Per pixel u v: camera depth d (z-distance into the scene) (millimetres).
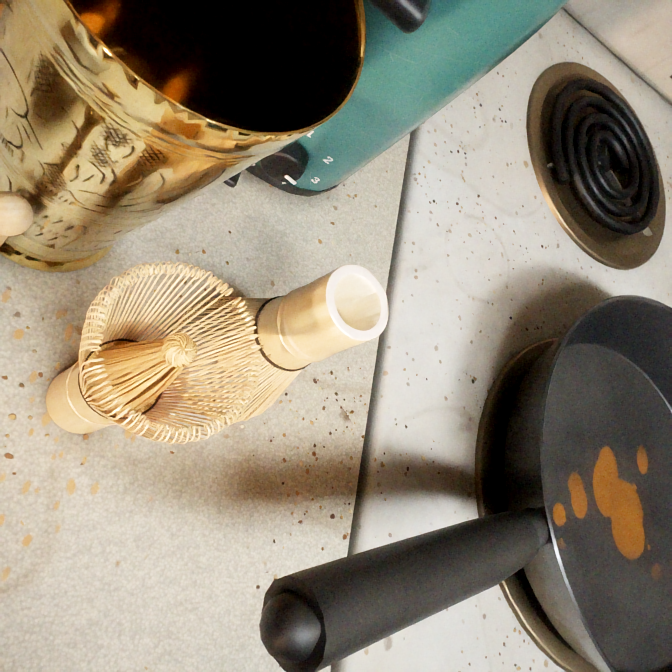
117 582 298
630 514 486
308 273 395
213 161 194
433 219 468
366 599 241
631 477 498
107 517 301
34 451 291
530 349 492
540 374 420
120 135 186
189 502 324
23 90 195
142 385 241
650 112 680
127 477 310
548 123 574
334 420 382
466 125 512
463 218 487
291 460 360
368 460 394
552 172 562
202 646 313
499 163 525
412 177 468
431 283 453
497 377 469
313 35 228
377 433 399
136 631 299
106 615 293
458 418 439
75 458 299
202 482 329
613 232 595
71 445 299
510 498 415
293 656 226
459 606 405
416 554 273
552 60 599
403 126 333
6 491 282
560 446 461
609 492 478
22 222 200
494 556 305
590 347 507
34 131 207
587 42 639
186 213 357
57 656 280
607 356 516
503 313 489
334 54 219
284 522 350
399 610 253
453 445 431
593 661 395
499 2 265
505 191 522
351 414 390
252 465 347
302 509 358
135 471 312
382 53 290
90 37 158
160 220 348
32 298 304
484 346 469
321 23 224
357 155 355
